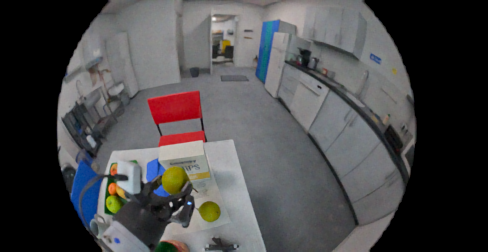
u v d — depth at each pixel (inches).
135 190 3.55
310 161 53.08
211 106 82.26
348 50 30.67
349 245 12.70
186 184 8.22
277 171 49.02
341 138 40.51
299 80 63.77
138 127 61.69
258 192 41.83
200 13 97.40
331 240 21.68
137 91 96.84
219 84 112.13
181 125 66.15
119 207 8.44
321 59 60.39
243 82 120.02
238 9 102.60
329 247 19.37
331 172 47.47
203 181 15.92
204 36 123.51
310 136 65.00
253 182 44.98
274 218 33.86
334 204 34.38
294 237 27.18
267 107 86.60
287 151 57.56
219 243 9.32
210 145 20.98
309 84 56.40
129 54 68.39
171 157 10.59
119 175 3.00
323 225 28.33
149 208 4.78
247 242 9.96
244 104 86.95
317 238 24.60
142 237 2.49
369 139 25.29
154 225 3.60
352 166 33.37
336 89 39.58
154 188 7.46
